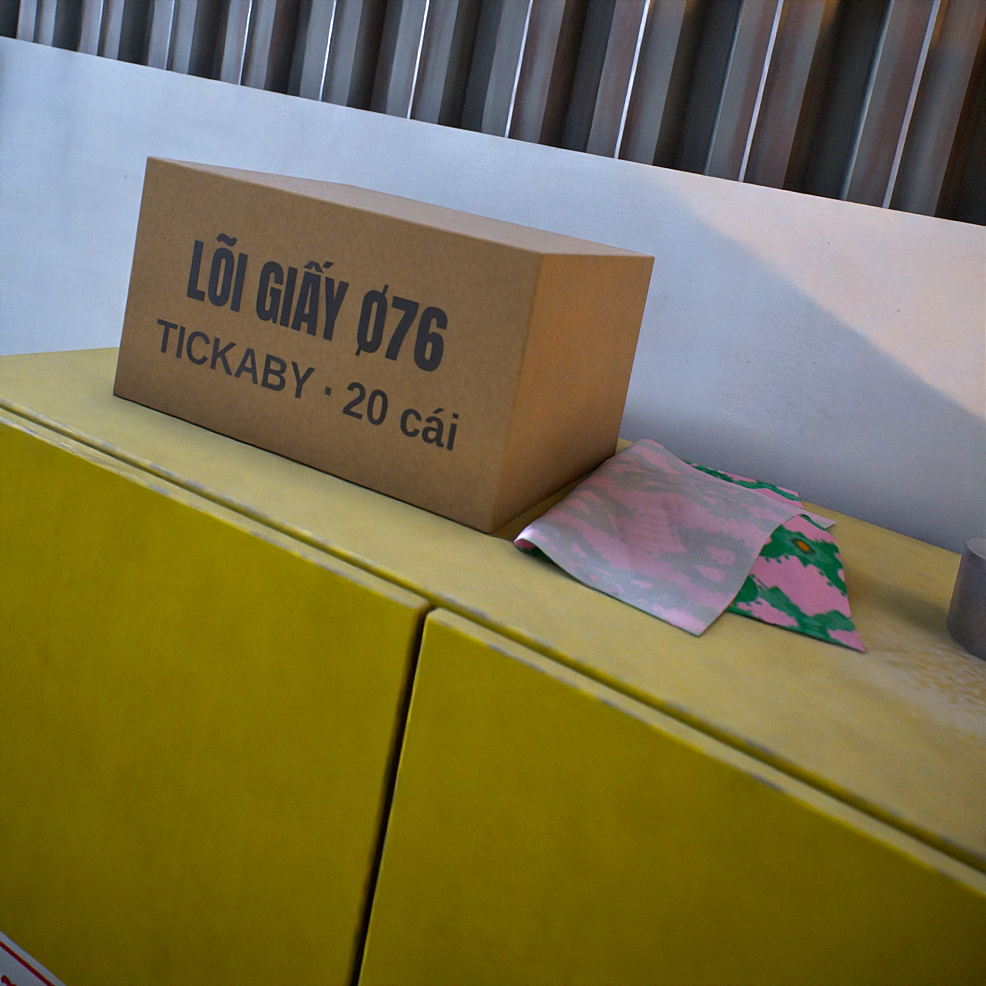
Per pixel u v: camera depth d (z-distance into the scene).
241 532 0.528
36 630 0.605
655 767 0.419
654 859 0.421
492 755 0.457
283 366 0.634
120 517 0.571
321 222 0.620
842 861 0.385
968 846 0.382
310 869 0.508
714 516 0.616
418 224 0.591
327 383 0.621
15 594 0.614
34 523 0.606
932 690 0.507
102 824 0.579
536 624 0.477
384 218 0.601
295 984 0.513
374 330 0.605
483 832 0.460
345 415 0.617
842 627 0.555
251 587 0.525
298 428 0.632
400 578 0.500
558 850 0.442
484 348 0.575
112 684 0.575
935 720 0.475
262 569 0.521
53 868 0.598
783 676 0.482
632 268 0.738
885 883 0.378
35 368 0.724
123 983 0.571
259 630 0.523
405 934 0.481
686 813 0.414
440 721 0.470
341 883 0.499
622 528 0.610
